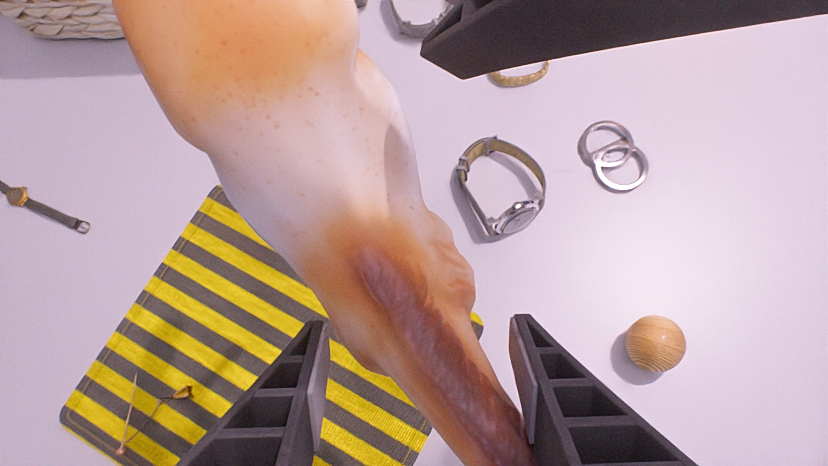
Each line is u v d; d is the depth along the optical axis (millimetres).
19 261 531
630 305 474
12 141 570
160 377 486
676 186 501
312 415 130
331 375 475
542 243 496
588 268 486
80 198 545
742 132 510
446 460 451
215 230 521
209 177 540
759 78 524
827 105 511
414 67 557
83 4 541
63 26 574
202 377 483
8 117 578
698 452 438
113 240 529
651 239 489
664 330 427
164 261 516
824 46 528
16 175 558
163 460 466
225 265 511
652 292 476
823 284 467
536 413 130
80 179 551
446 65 130
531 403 130
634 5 88
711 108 519
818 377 447
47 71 591
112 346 497
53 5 543
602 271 484
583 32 100
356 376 473
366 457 454
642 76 534
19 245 536
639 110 524
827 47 528
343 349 480
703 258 481
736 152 505
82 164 555
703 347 460
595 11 93
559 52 110
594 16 94
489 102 539
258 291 501
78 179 551
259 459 117
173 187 540
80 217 539
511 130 529
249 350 487
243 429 116
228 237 518
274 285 502
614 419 115
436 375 138
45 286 521
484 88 544
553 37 105
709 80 527
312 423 131
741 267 476
